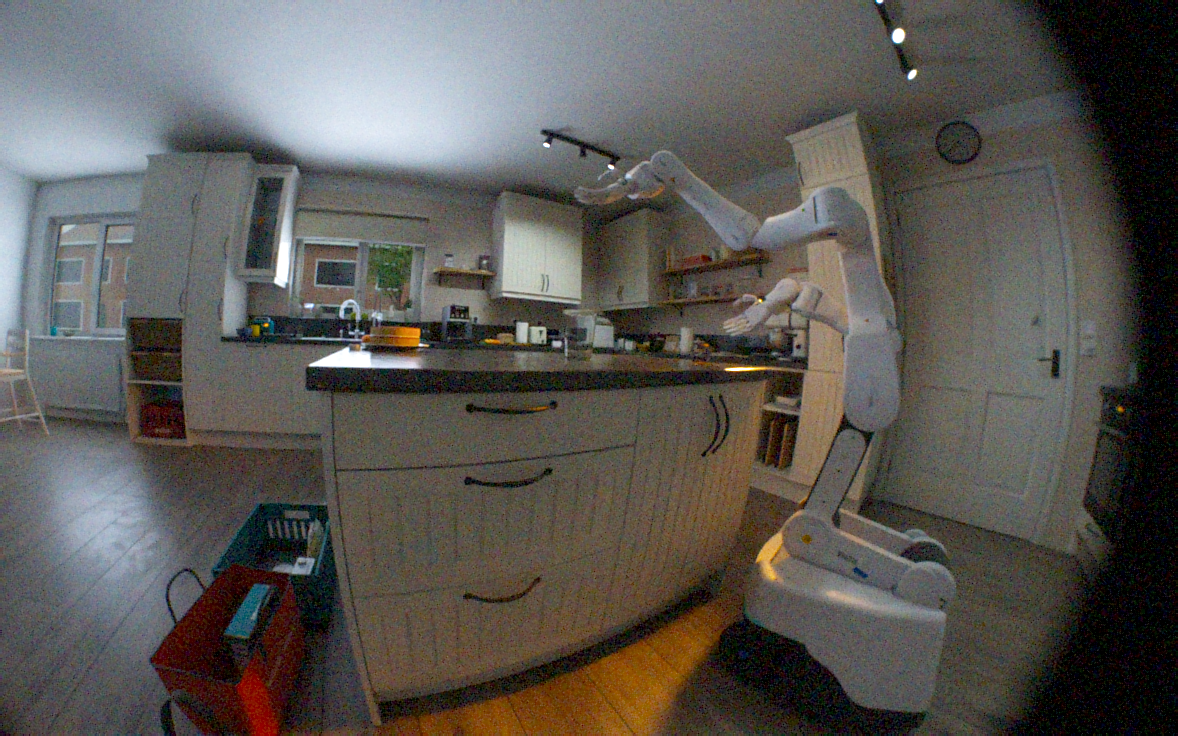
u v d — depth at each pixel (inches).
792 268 81.19
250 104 62.36
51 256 67.26
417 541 20.86
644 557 29.56
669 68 53.52
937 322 42.60
